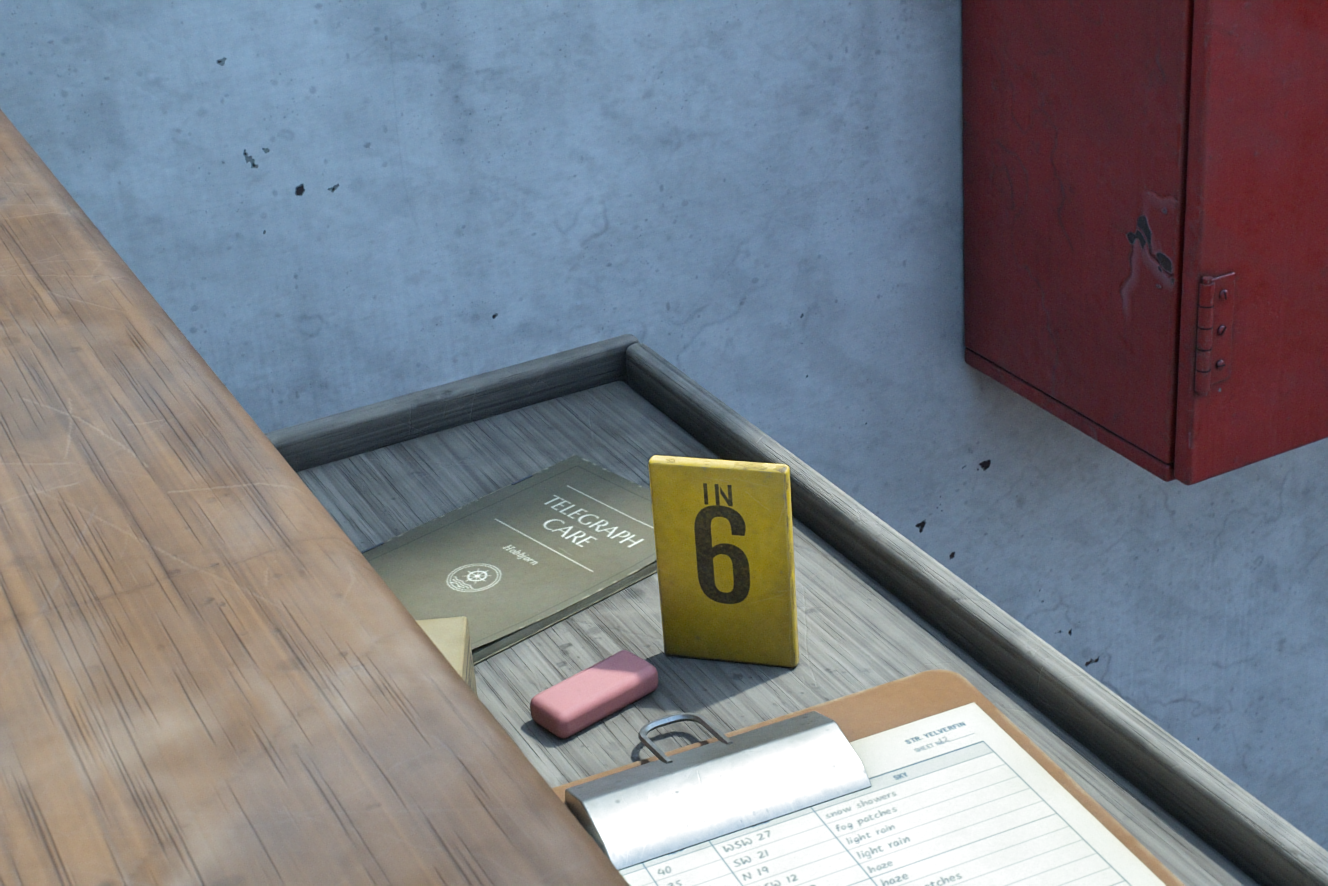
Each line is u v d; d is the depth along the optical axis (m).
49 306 0.508
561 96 1.170
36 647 0.364
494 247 1.186
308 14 1.085
